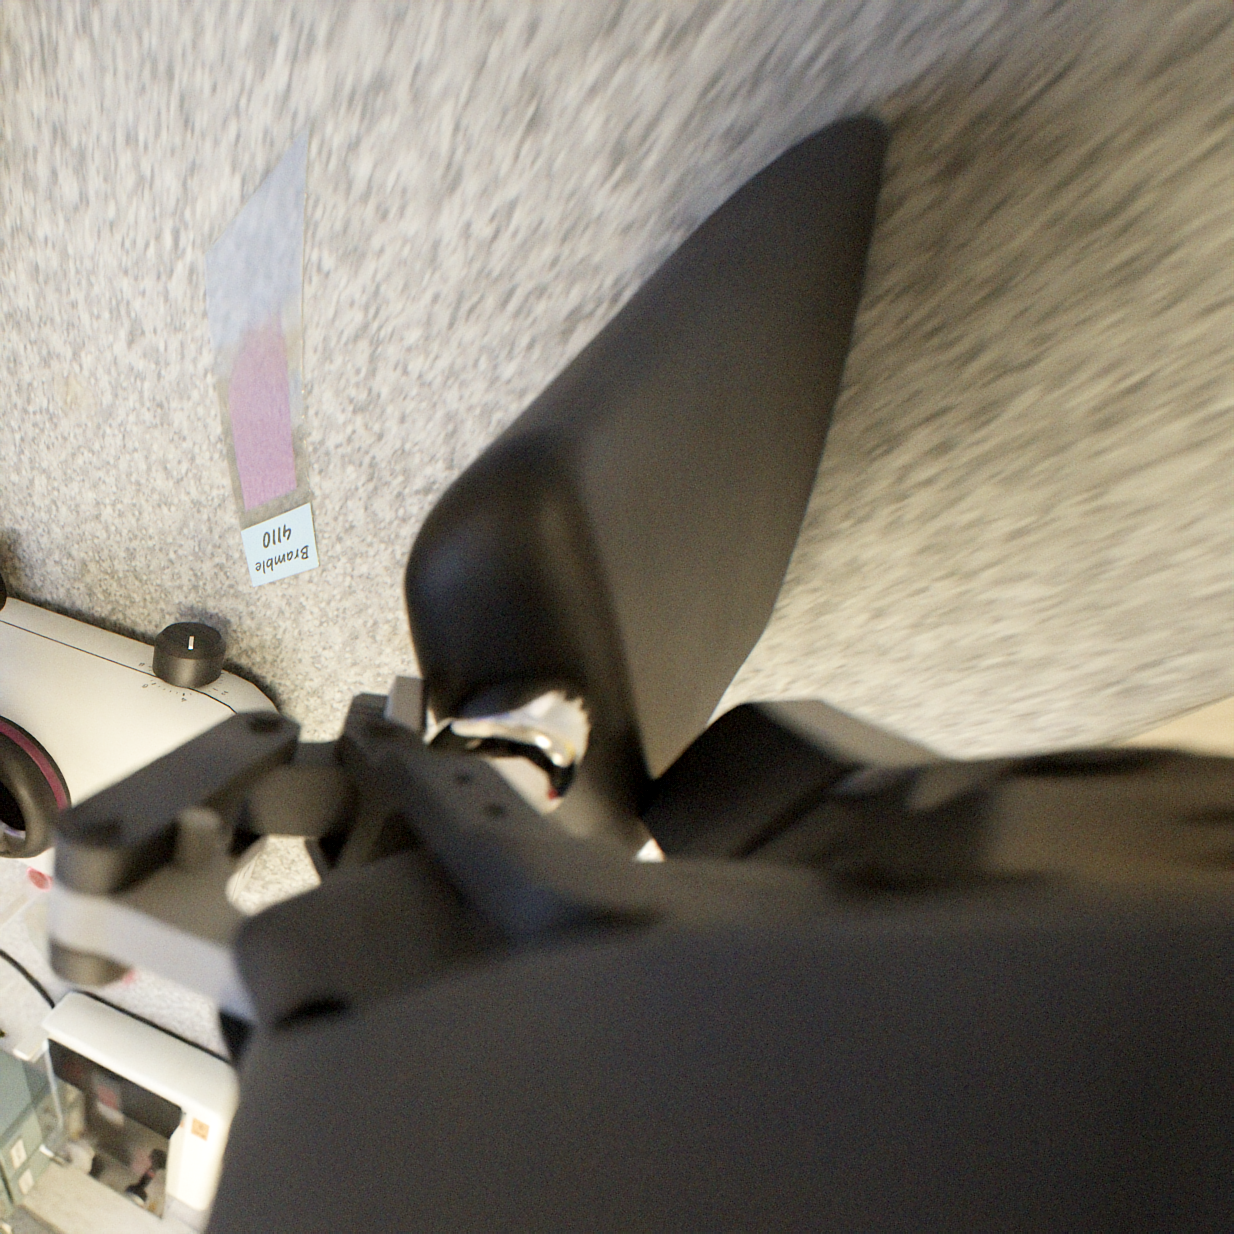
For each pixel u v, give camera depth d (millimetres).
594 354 141
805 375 170
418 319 200
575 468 120
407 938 68
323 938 67
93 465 261
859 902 78
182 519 255
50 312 243
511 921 65
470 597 128
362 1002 59
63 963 89
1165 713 205
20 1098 733
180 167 213
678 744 156
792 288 160
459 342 199
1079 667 200
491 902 68
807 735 116
